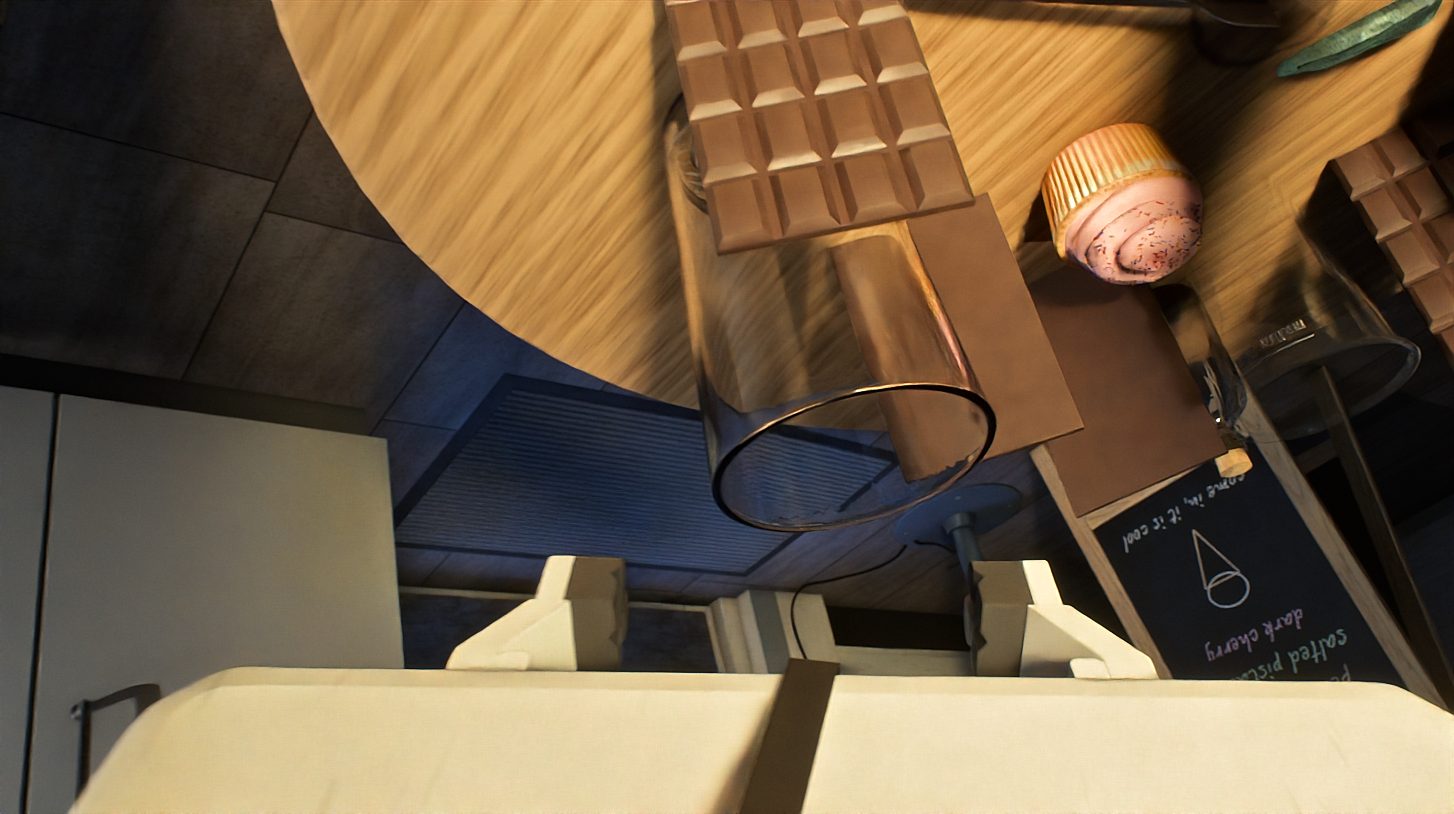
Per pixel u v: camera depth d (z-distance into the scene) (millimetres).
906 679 187
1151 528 2320
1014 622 220
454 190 450
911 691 183
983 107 470
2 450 1469
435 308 1700
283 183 1436
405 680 187
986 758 170
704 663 2773
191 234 1477
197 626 1493
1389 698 180
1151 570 2326
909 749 172
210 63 1268
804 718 172
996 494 2648
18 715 1330
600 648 227
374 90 401
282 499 1649
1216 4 433
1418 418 2792
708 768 169
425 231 466
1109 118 491
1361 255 627
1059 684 185
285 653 1539
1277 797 163
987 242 505
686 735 175
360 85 398
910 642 3167
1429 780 165
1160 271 499
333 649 1579
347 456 1744
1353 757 169
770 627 2833
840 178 326
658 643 2727
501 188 454
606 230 487
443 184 446
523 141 435
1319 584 2095
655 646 2717
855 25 355
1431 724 175
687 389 605
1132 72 470
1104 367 549
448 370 1836
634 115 435
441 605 2458
